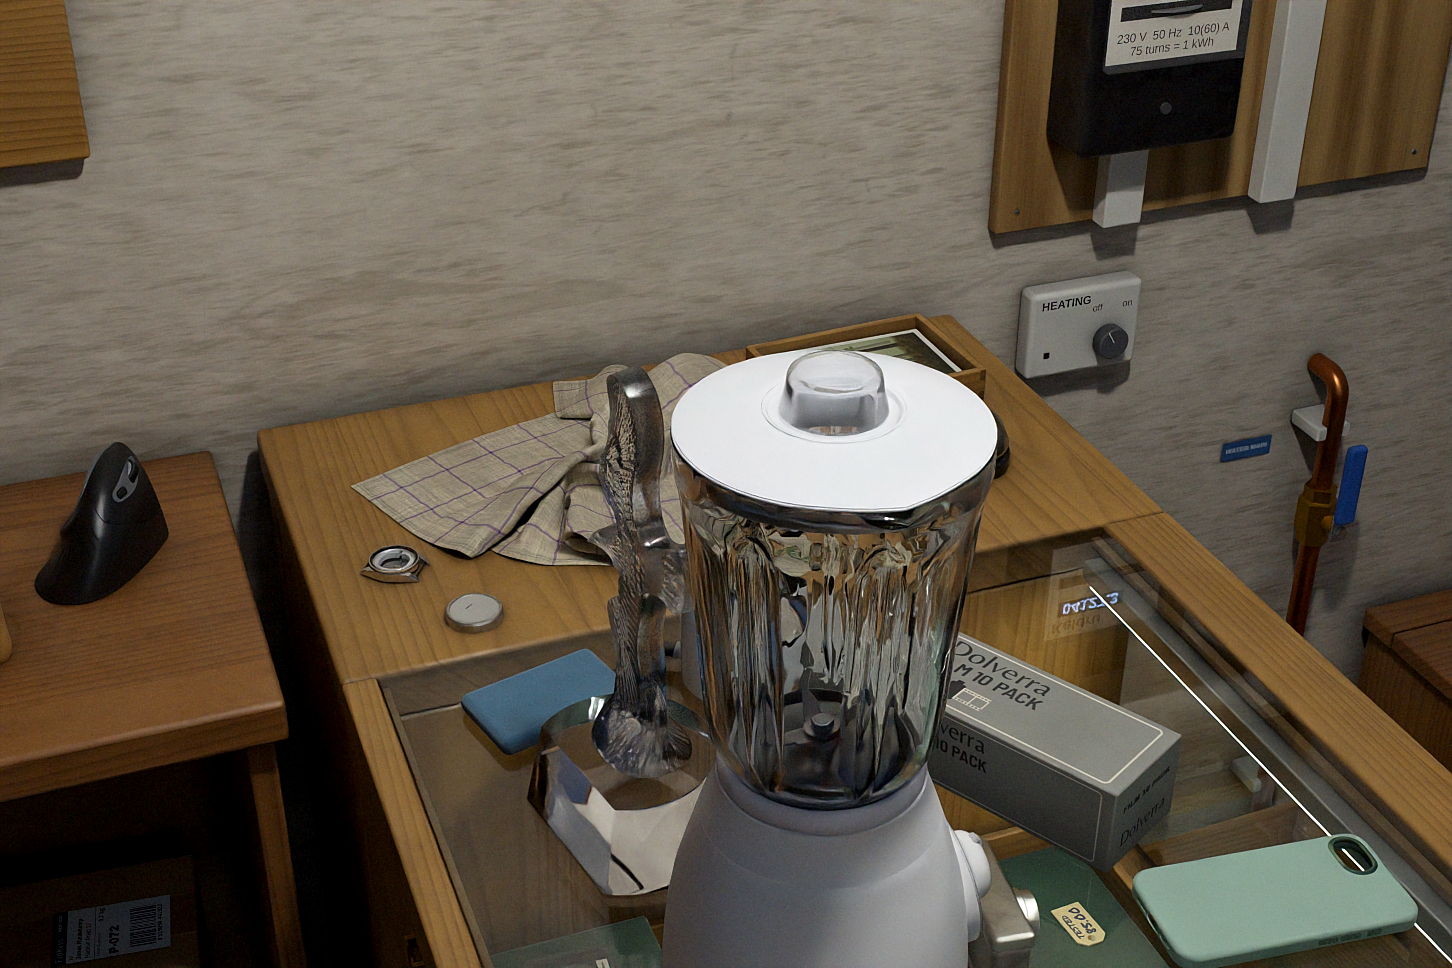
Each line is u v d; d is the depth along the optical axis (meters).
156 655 1.357
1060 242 1.820
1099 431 1.952
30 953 1.551
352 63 1.498
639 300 1.690
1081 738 1.149
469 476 1.528
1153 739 1.148
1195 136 1.710
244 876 1.775
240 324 1.570
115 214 1.490
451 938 1.089
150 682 1.329
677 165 1.640
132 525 1.434
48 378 1.535
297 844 1.847
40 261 1.487
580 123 1.590
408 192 1.566
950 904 0.942
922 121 1.703
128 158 1.473
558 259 1.643
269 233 1.541
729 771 0.916
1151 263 1.871
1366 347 2.026
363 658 1.320
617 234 1.651
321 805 1.722
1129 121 1.677
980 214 1.773
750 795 0.902
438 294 1.619
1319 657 1.321
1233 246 1.896
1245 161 1.828
